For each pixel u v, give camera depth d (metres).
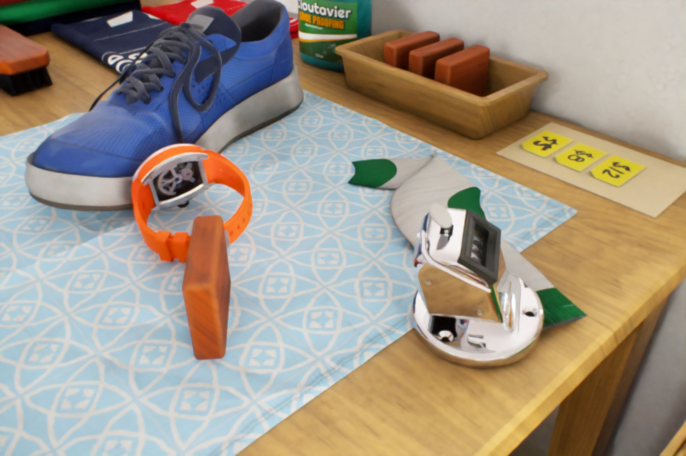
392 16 0.689
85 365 0.316
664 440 0.633
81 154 0.405
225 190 0.458
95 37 0.731
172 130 0.447
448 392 0.302
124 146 0.420
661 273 0.378
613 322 0.343
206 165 0.420
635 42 0.505
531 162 0.492
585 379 0.566
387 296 0.360
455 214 0.314
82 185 0.402
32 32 0.767
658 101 0.509
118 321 0.343
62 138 0.410
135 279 0.373
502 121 0.540
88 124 0.430
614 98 0.536
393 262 0.386
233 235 0.390
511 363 0.318
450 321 0.329
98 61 0.691
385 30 0.705
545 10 0.552
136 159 0.421
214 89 0.478
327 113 0.572
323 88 0.624
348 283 0.370
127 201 0.416
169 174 0.413
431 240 0.302
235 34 0.489
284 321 0.343
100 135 0.419
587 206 0.441
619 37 0.513
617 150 0.509
